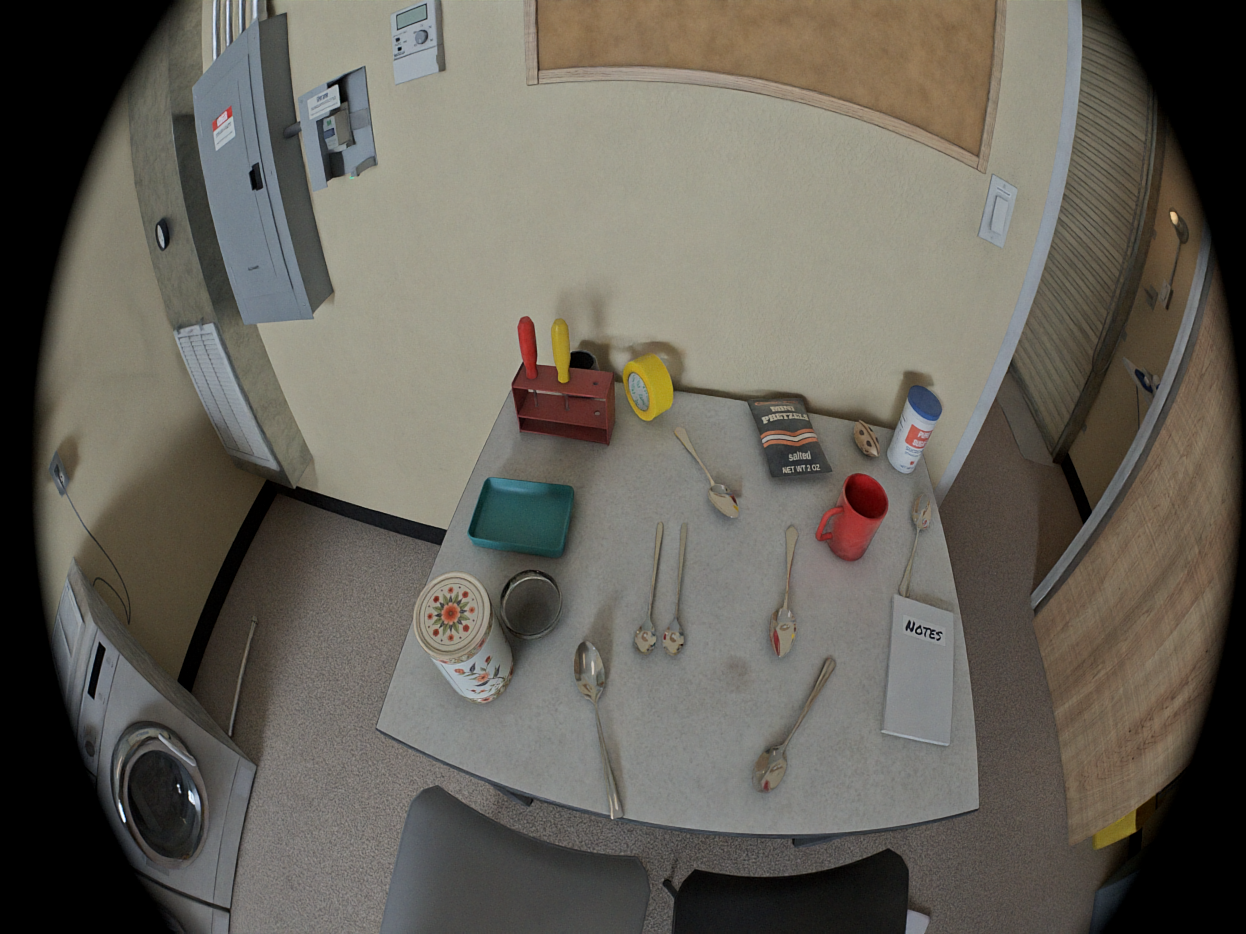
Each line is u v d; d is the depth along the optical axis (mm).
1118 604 779
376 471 1367
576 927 554
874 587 648
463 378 1043
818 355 841
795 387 899
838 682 559
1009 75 376
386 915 497
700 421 868
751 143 619
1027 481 1779
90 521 516
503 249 815
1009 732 1053
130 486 755
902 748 488
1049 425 1947
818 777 481
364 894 797
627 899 581
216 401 1089
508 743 512
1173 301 697
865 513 692
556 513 730
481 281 867
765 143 613
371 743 1104
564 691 560
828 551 692
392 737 498
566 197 733
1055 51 282
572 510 739
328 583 1433
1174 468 526
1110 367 1346
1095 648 868
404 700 532
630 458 809
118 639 470
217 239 768
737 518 733
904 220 627
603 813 465
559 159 688
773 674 573
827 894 571
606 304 861
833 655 585
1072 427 1681
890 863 575
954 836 886
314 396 1190
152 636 824
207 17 319
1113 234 1109
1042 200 487
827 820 444
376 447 1284
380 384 1104
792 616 617
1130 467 789
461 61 575
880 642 591
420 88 606
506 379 1023
